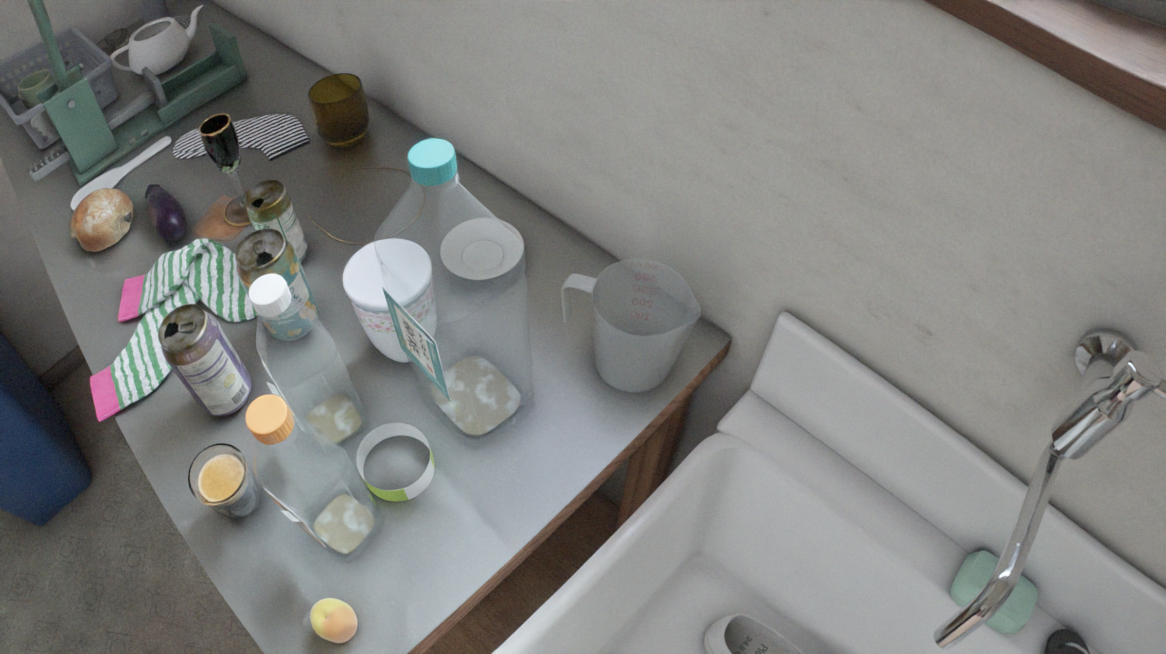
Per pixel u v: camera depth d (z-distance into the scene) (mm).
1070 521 500
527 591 1127
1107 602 497
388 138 936
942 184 445
